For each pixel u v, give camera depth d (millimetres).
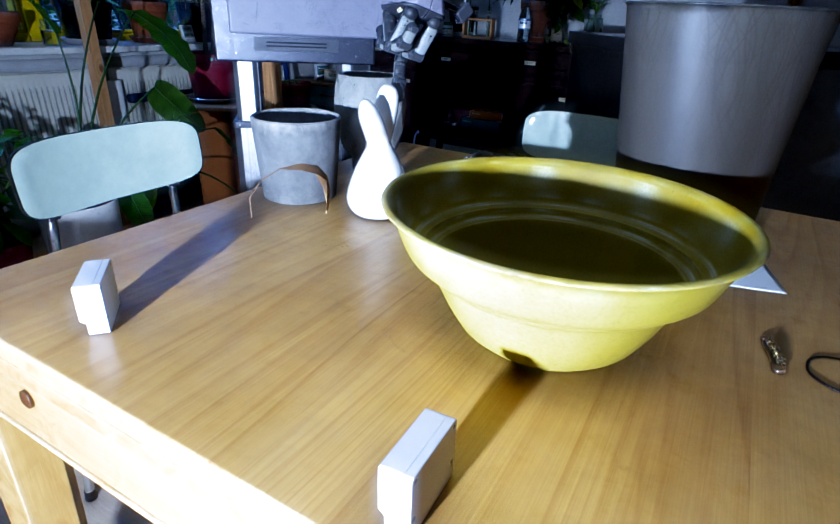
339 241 706
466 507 337
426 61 3128
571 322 367
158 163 1117
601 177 598
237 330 505
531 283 351
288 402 418
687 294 356
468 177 594
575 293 347
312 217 781
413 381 449
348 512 329
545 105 2876
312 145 787
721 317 572
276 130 768
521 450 383
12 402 526
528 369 472
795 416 431
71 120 2400
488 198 605
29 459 611
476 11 2913
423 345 498
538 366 449
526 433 399
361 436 388
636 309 355
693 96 574
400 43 702
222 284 585
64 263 612
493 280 364
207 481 366
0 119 2172
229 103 2528
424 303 569
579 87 2041
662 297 351
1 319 502
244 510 359
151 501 440
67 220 1612
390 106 753
